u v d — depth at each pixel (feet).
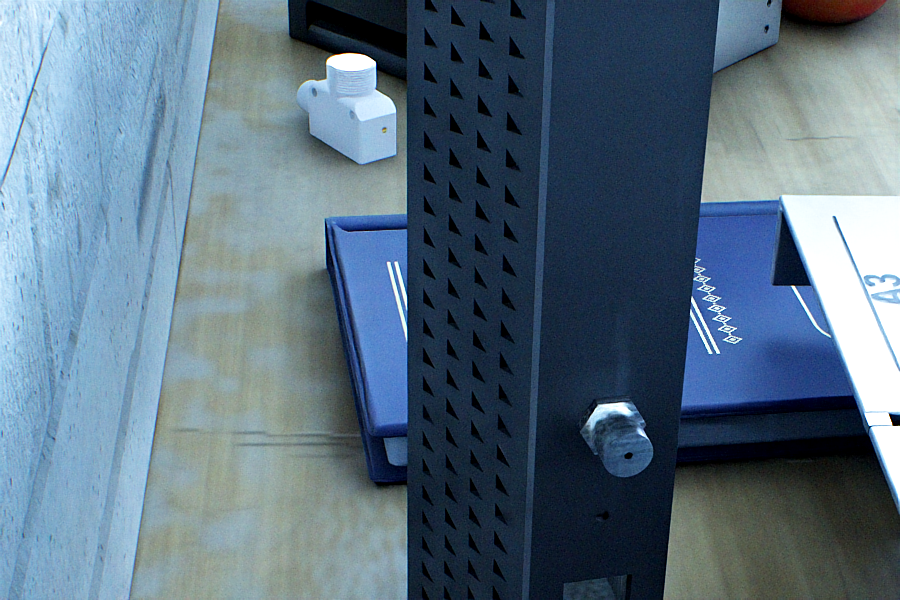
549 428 1.201
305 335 2.070
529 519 1.241
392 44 2.640
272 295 2.134
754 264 2.129
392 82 2.622
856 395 1.660
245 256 2.201
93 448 2.704
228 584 1.715
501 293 1.199
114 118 2.973
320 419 1.940
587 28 1.056
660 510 1.265
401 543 1.782
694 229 1.150
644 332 1.181
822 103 2.663
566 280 1.143
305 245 2.232
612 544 1.269
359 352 1.928
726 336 1.997
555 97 1.074
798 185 2.449
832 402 1.916
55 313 2.386
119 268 3.011
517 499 1.252
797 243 1.882
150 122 3.453
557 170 1.100
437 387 1.339
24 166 2.215
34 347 2.243
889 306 1.787
